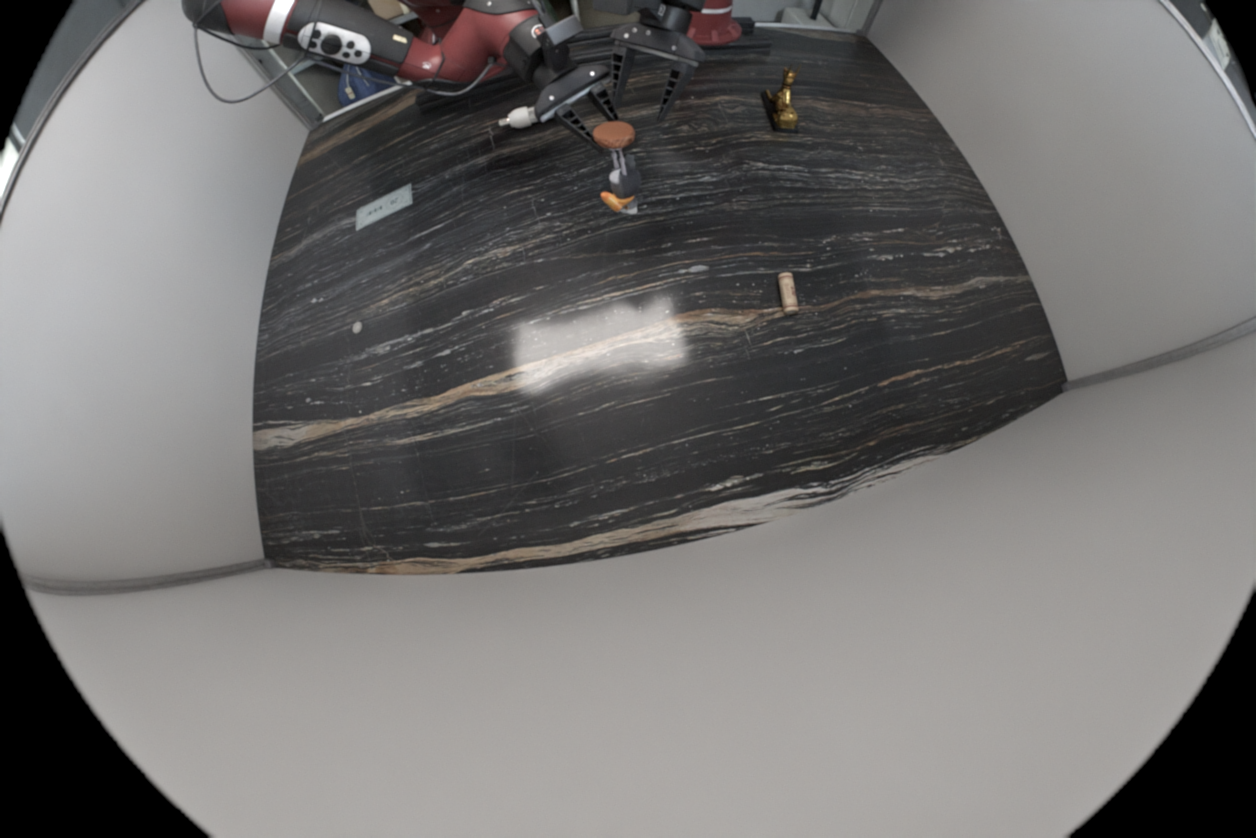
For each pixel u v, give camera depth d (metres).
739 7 1.830
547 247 0.682
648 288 0.654
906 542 0.296
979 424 0.566
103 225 0.235
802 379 0.604
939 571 0.217
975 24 0.529
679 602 0.322
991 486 0.328
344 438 0.585
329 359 0.630
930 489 0.418
